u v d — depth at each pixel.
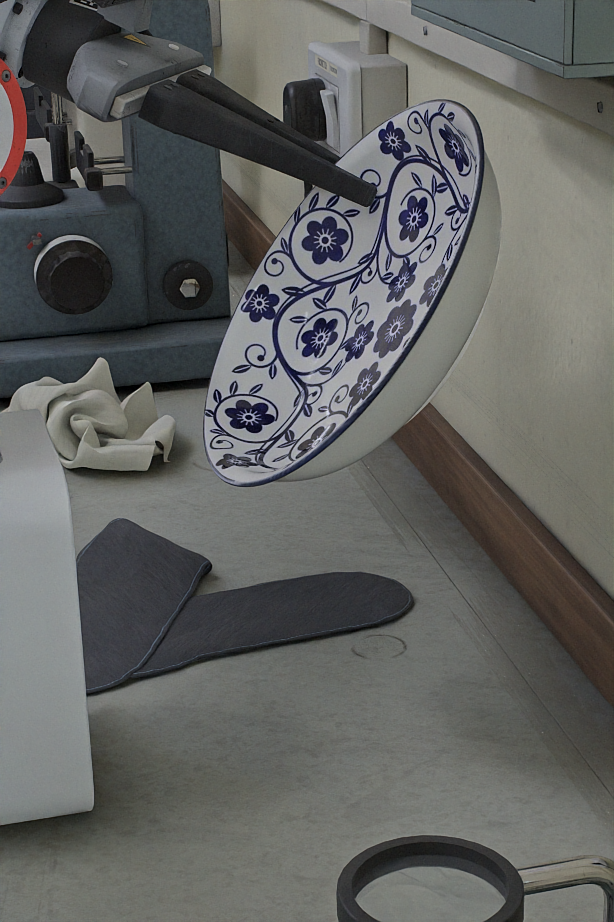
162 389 1.503
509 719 0.969
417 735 0.956
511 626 1.073
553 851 0.851
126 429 1.358
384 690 1.004
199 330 1.512
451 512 1.239
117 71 0.895
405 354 0.767
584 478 1.019
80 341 1.493
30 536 0.817
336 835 0.869
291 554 1.181
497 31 0.855
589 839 0.859
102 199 1.496
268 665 1.036
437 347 0.782
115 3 0.887
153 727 0.972
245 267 1.862
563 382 1.036
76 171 1.732
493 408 1.168
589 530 1.021
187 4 1.445
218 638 1.062
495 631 1.068
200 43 1.458
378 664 1.033
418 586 1.129
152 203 1.494
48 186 1.491
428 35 1.165
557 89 0.951
